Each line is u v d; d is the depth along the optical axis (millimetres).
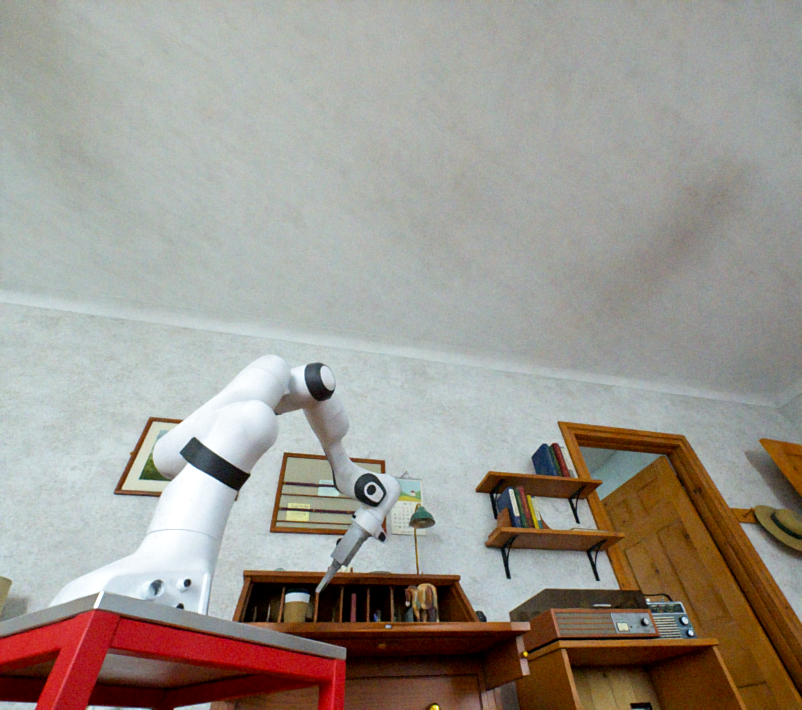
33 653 369
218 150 1918
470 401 2695
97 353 2262
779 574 2336
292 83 1746
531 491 2254
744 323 2906
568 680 1337
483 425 2577
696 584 2565
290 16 1591
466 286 2549
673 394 3294
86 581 502
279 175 2013
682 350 3073
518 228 2286
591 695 1666
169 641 406
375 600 1714
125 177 1981
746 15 1664
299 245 2288
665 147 2017
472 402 2693
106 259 2286
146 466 1896
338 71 1725
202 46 1642
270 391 899
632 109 1888
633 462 3452
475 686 1220
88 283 2389
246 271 2388
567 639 1462
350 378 2582
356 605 1684
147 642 389
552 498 2322
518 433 2602
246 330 2639
